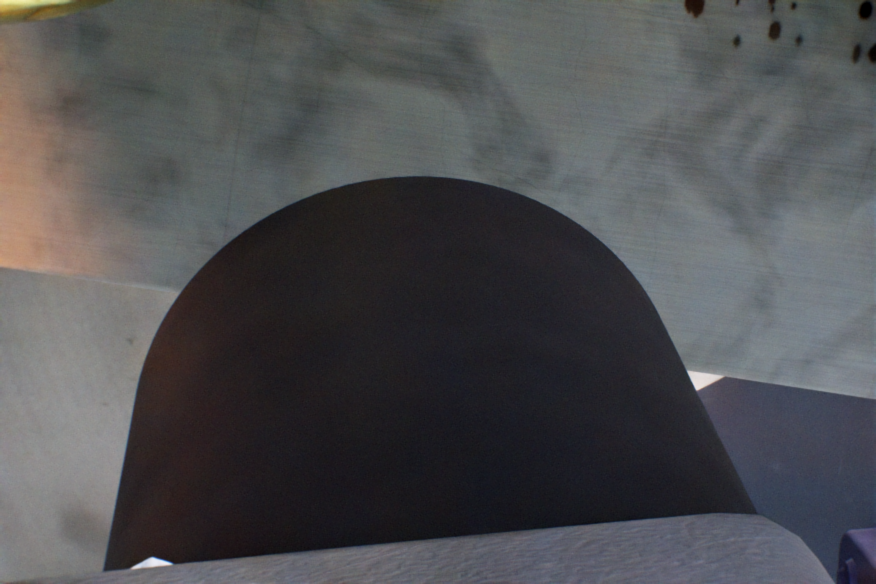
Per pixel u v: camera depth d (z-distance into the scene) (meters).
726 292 0.513
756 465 1.304
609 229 0.509
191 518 0.174
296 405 0.182
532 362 0.187
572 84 0.492
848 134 0.489
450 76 0.495
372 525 0.155
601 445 0.173
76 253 0.532
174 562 0.169
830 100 0.486
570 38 0.487
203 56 0.502
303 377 0.188
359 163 0.510
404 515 0.156
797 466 1.300
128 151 0.517
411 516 0.156
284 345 0.198
